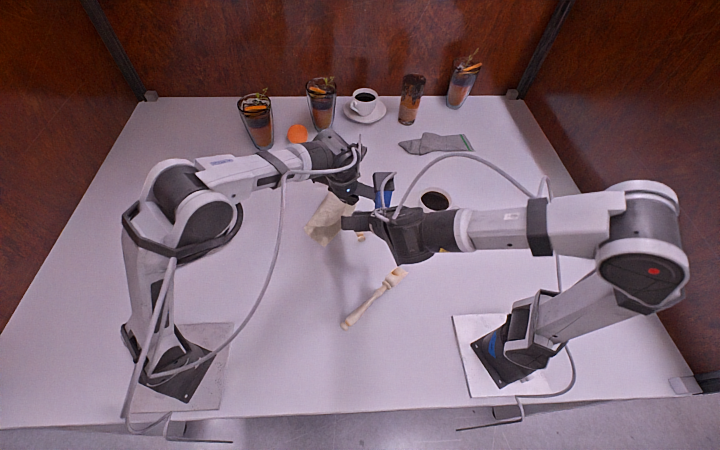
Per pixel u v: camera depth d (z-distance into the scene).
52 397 0.571
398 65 1.060
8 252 0.651
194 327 0.641
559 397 0.589
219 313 0.668
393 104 1.122
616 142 0.778
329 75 1.078
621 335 0.659
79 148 0.838
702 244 0.599
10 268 0.655
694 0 0.604
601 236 0.293
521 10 0.940
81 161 0.843
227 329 0.640
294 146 0.467
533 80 1.093
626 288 0.301
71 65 0.818
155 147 0.964
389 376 0.604
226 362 0.604
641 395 0.594
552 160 0.969
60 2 0.789
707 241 0.591
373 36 0.982
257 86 1.099
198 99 1.114
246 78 1.074
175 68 1.036
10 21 0.665
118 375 0.594
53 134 0.761
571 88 0.921
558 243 0.322
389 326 0.660
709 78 0.582
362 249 0.768
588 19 0.855
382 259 0.753
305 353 0.625
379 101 1.100
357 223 0.584
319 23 0.945
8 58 0.660
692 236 0.615
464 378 0.605
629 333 0.662
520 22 0.967
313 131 1.025
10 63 0.663
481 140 1.017
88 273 0.715
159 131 1.008
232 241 0.773
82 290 0.691
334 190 0.646
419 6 0.920
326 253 0.759
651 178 0.693
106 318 0.656
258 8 0.906
